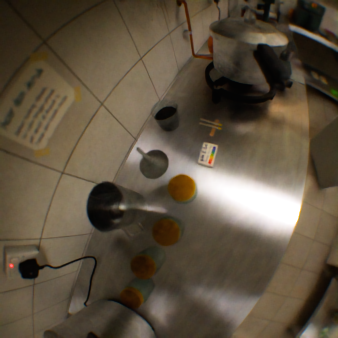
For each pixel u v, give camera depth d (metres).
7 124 0.120
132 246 0.379
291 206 0.303
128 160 0.465
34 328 0.158
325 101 1.038
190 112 0.462
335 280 0.439
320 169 0.852
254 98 0.346
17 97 0.118
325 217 0.783
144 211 0.375
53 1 0.066
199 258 0.329
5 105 0.105
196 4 0.361
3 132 0.117
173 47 0.420
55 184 0.255
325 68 0.886
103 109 0.307
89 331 0.161
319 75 0.933
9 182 0.149
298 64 0.421
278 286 0.745
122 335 0.190
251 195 0.343
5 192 0.143
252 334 0.623
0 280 0.108
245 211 0.336
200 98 0.471
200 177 0.392
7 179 0.144
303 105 0.366
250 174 0.359
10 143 0.136
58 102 0.195
